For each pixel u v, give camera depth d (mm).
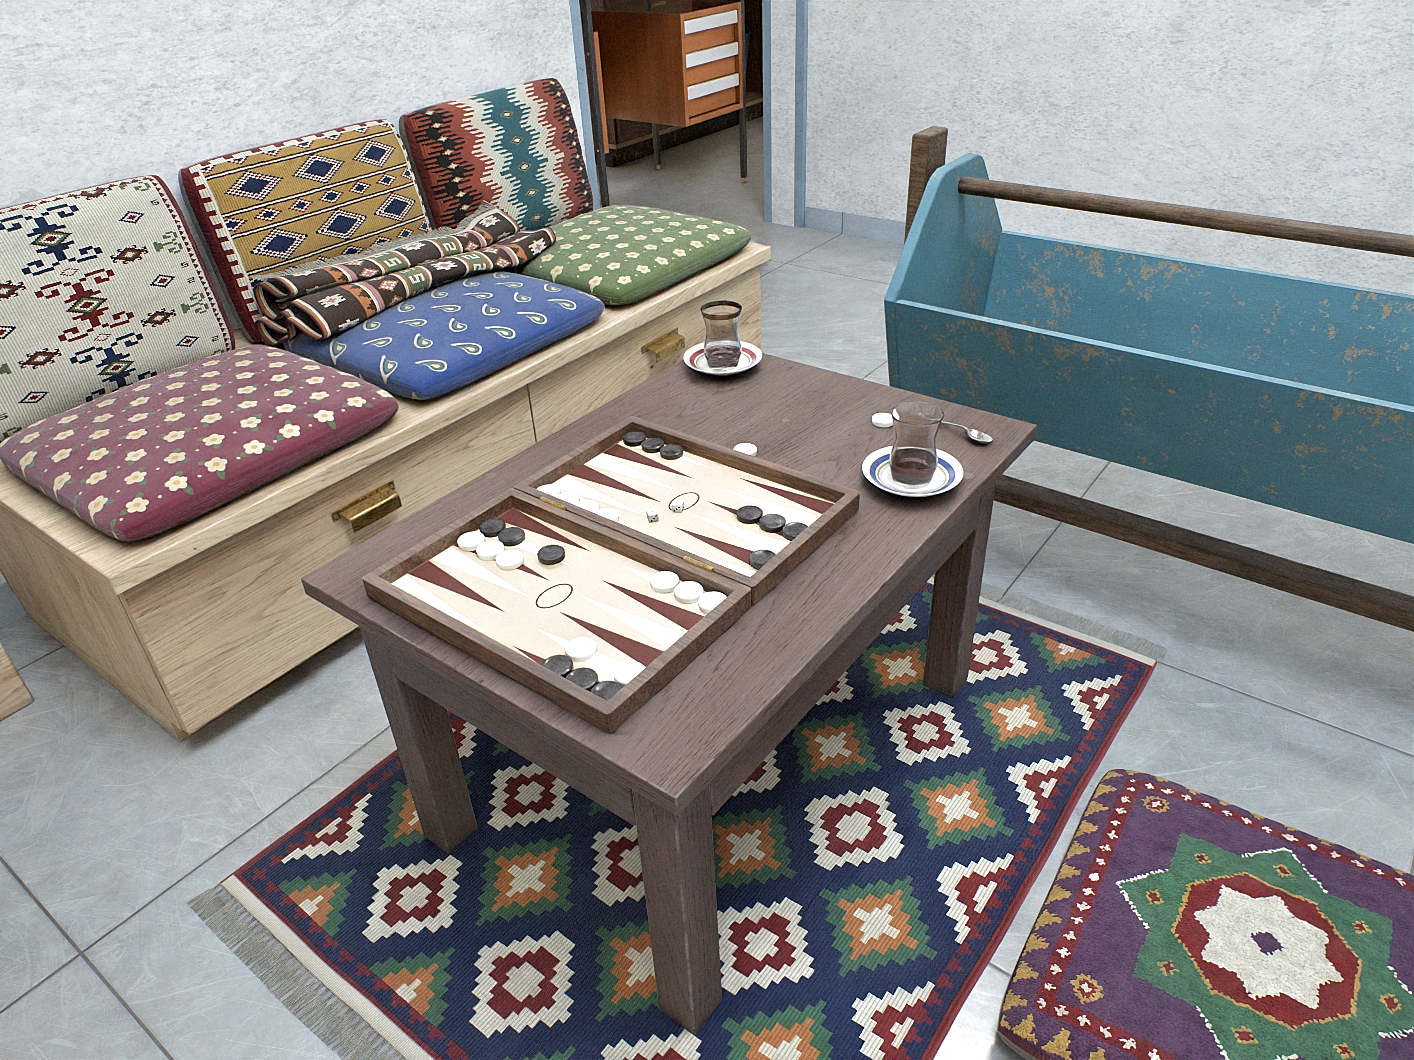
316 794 1319
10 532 1439
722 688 847
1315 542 1689
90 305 1484
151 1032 1052
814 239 3173
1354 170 2296
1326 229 1249
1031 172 2752
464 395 1544
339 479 1394
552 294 1725
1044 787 1269
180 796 1327
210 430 1331
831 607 932
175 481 1243
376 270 1722
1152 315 1600
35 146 1487
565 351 1683
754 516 1044
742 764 899
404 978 1088
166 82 1603
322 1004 1070
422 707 1101
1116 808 1151
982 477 1114
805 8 2915
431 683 1006
